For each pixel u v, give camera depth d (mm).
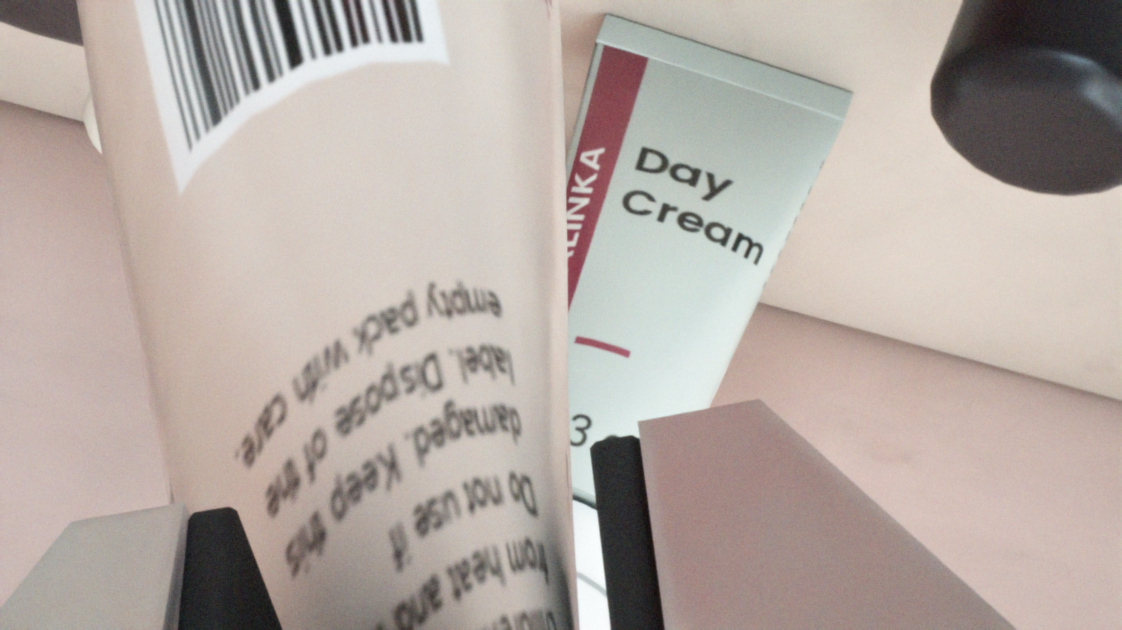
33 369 474
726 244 356
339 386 92
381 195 96
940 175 388
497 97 102
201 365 103
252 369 98
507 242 95
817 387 447
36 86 494
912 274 422
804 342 453
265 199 101
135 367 471
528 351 90
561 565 82
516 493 83
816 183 406
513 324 91
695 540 75
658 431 81
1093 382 432
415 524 85
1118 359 420
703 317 348
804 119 373
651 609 74
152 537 83
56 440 465
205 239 104
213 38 109
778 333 455
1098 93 159
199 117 107
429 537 84
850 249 423
